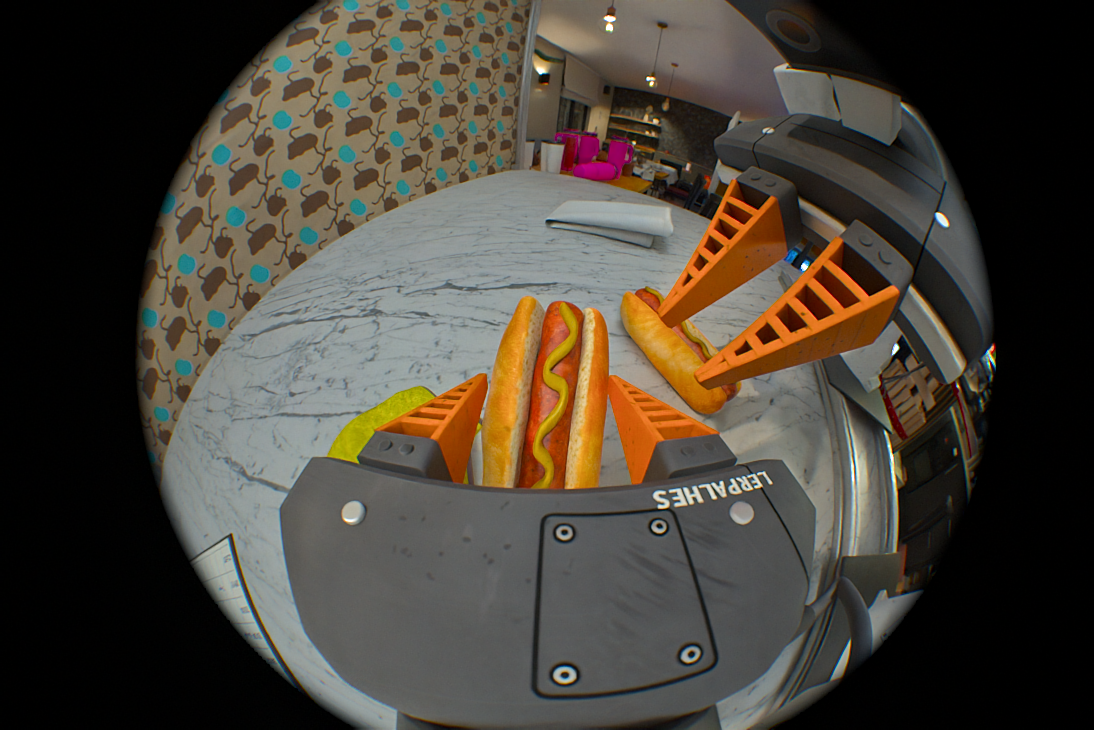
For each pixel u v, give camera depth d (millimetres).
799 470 169
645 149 4320
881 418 176
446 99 405
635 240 412
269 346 184
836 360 248
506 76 491
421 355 217
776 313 50
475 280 301
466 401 91
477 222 430
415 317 248
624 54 1583
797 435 198
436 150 509
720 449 62
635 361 242
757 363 55
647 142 4246
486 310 266
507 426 107
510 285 300
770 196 53
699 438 67
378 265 314
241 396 125
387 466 52
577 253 373
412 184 514
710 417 208
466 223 425
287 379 165
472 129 564
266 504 78
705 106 2909
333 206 335
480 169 712
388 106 286
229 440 85
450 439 72
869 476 145
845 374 230
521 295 289
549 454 104
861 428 204
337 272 300
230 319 167
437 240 372
